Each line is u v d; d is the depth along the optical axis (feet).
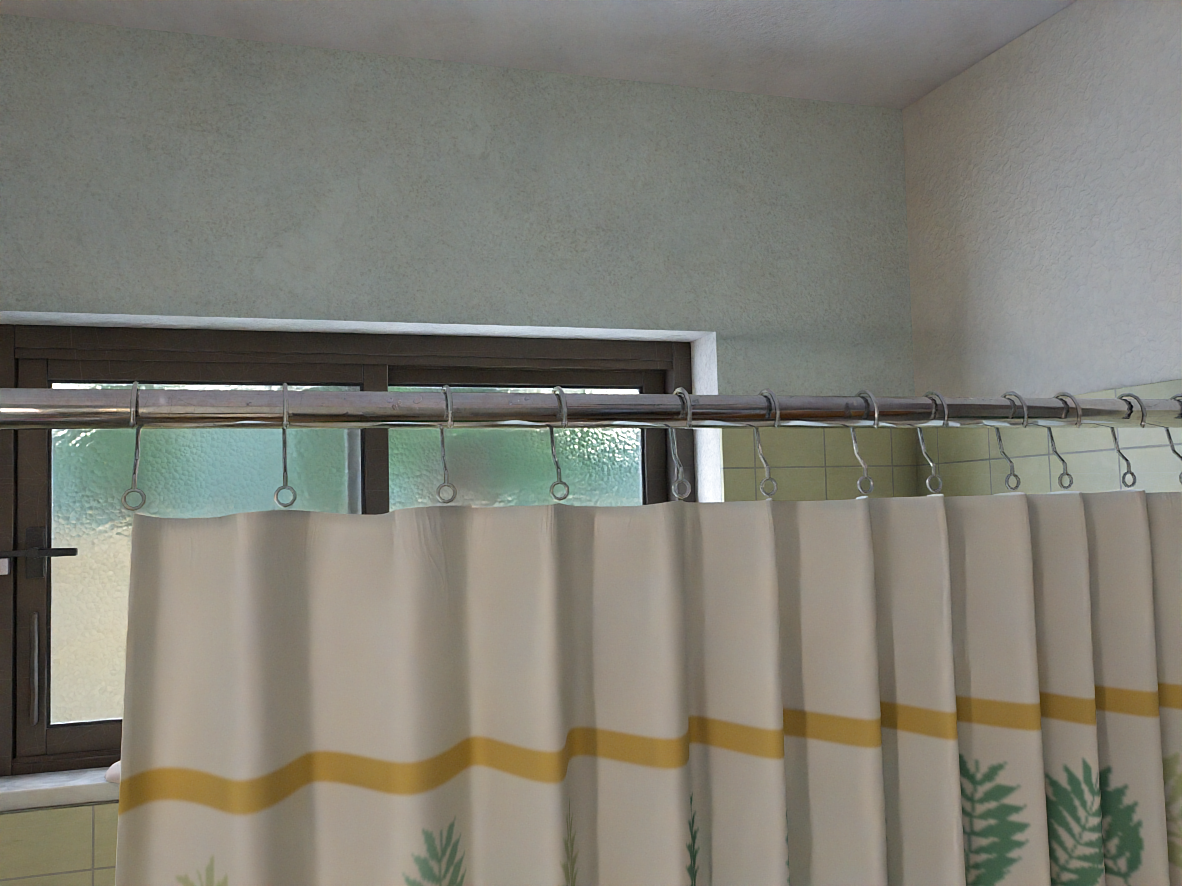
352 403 2.265
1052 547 2.818
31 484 4.193
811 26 4.269
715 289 4.818
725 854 2.546
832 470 4.910
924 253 5.023
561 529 2.454
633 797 2.425
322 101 4.330
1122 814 2.836
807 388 4.930
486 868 2.424
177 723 2.243
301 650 2.313
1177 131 3.657
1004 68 4.486
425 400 2.316
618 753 2.461
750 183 4.908
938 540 2.624
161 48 4.152
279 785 2.176
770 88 4.891
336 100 4.348
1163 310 3.718
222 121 4.205
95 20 4.058
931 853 2.616
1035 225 4.317
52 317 4.071
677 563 2.432
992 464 4.535
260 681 2.134
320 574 2.370
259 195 4.230
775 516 2.722
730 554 2.567
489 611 2.436
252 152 4.232
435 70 4.484
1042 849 2.641
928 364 4.999
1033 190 4.326
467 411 2.339
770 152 4.950
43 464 4.211
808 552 2.676
